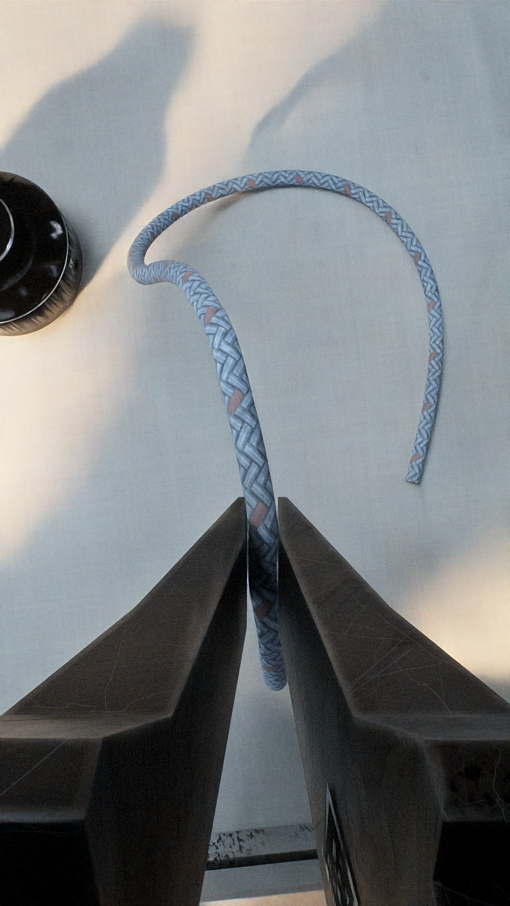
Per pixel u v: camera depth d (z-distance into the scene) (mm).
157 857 69
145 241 217
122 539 253
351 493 252
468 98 259
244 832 243
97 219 259
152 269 167
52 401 256
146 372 256
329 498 252
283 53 262
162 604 91
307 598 92
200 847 92
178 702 73
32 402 256
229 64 262
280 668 136
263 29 262
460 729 58
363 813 70
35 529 254
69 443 255
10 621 252
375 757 64
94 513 254
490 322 255
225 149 260
